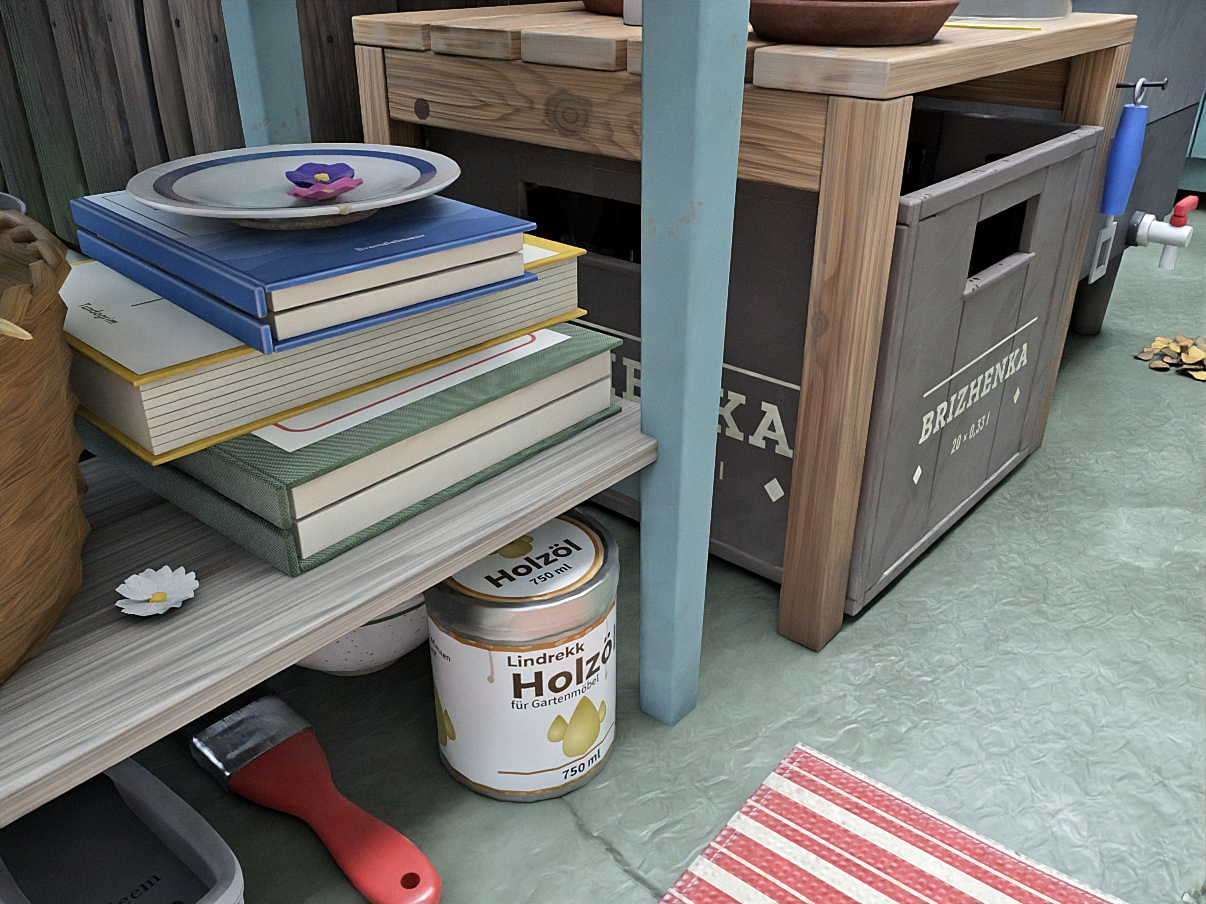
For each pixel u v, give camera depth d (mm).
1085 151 692
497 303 476
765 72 496
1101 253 876
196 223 443
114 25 854
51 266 327
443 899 452
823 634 604
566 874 464
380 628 538
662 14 393
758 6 513
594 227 919
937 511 690
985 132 751
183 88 840
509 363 460
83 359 392
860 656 604
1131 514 753
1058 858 473
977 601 654
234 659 333
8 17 983
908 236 515
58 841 466
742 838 475
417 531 404
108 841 464
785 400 603
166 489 421
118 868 451
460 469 432
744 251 585
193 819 422
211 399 383
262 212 392
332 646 537
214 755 510
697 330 445
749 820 485
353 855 457
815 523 573
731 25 395
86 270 471
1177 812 497
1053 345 775
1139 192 910
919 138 785
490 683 470
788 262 568
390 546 394
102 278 460
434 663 495
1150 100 847
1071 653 607
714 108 404
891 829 480
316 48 704
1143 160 888
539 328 497
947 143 772
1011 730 548
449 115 659
